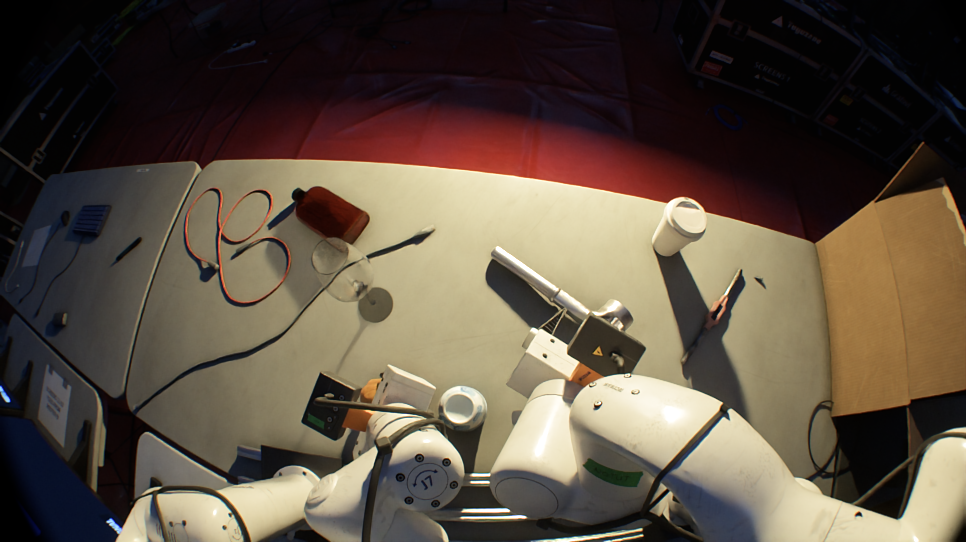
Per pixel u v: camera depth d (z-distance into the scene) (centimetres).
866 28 108.9
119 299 66.3
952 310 30.4
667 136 180.3
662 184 167.8
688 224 60.8
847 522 9.4
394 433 27.8
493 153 171.9
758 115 195.0
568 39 211.8
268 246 72.2
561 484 25.1
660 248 70.1
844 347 58.7
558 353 41.4
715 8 137.3
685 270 71.2
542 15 224.1
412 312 67.5
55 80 127.0
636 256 72.1
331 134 178.0
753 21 134.0
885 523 7.9
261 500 36.3
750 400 60.9
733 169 174.3
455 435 59.6
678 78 201.9
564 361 40.5
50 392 52.6
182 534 22.2
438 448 27.8
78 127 173.9
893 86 117.7
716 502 14.2
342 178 78.5
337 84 194.2
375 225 74.0
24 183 189.8
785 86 165.5
